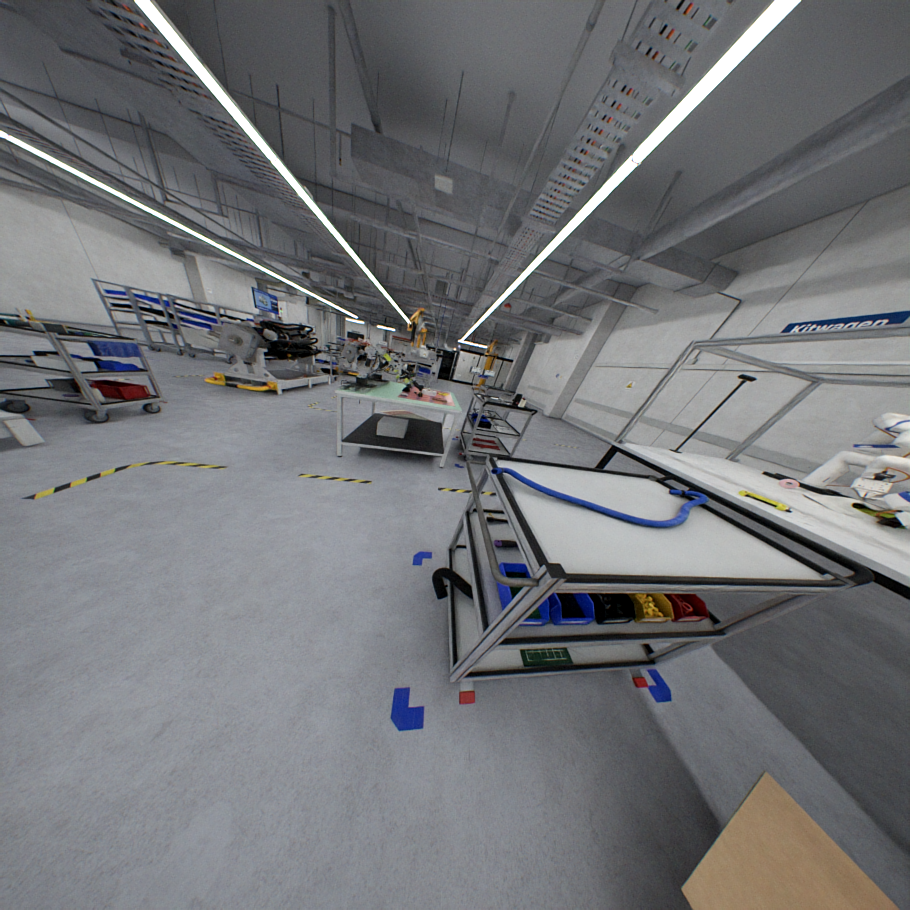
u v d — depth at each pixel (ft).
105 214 21.589
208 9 6.857
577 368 21.456
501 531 2.999
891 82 5.588
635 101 4.275
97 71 7.467
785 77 5.856
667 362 14.309
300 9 6.451
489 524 3.087
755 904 1.313
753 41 3.206
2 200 16.779
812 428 8.367
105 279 22.518
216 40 7.591
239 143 7.294
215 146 9.711
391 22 6.335
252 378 11.518
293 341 12.844
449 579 3.061
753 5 4.947
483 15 5.868
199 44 7.805
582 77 6.644
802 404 8.720
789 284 9.811
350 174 12.384
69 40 6.696
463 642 2.503
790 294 9.712
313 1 6.244
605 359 19.802
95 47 6.740
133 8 4.443
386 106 8.547
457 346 62.044
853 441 7.511
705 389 11.962
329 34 6.507
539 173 9.991
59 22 6.285
